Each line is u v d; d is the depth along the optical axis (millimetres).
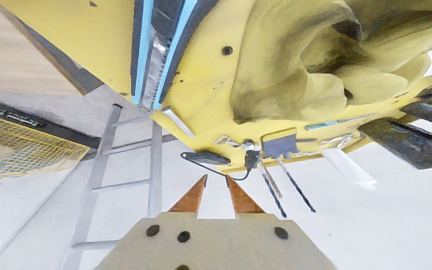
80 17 78
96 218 887
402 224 493
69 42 88
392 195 561
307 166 754
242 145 270
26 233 957
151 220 63
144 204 865
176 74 118
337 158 362
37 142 963
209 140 250
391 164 647
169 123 185
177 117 162
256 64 116
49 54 167
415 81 109
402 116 249
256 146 268
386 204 546
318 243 517
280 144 300
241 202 104
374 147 730
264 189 725
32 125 925
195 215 80
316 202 617
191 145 261
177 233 55
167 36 81
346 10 67
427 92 188
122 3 74
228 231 56
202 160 275
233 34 95
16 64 165
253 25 88
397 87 103
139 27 77
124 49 95
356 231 513
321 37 99
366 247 476
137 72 102
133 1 74
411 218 498
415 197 538
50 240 859
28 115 926
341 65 118
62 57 185
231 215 675
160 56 96
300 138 294
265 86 134
